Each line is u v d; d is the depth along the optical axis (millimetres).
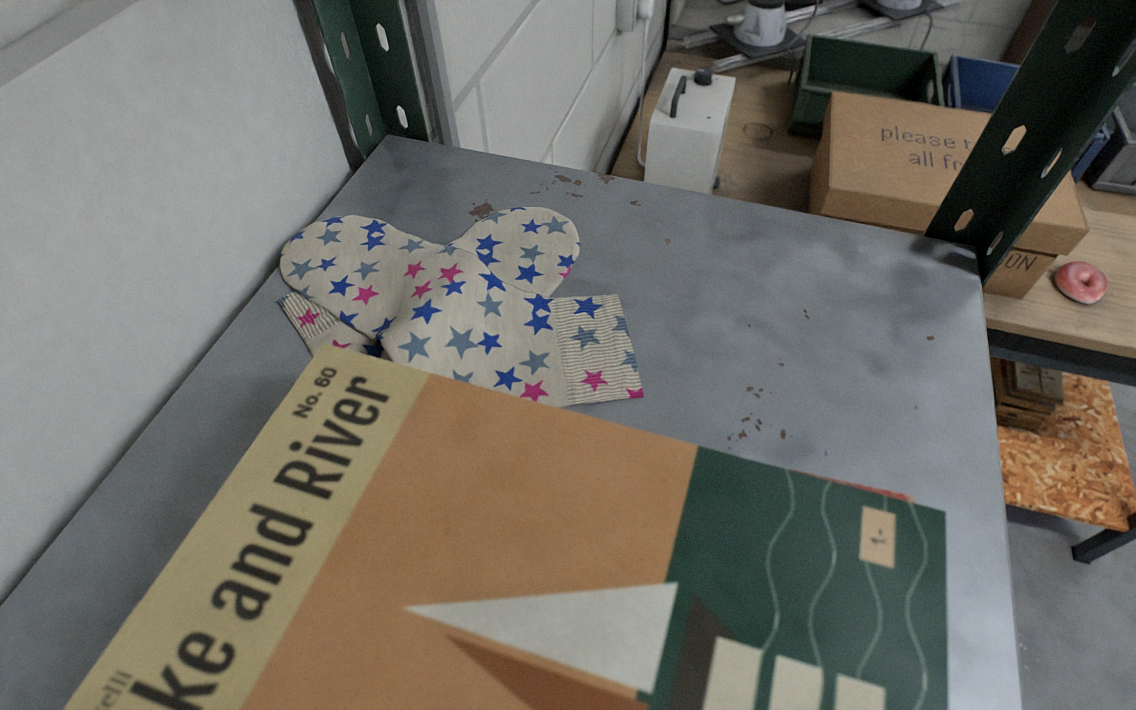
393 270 379
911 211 1043
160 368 351
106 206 298
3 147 250
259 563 226
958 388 341
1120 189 1308
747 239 411
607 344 355
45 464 297
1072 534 1754
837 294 382
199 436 321
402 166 456
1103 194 1317
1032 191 356
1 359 267
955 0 1732
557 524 236
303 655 208
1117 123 1276
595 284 386
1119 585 1667
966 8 3070
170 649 208
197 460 313
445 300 351
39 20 251
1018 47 2979
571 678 204
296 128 413
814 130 1411
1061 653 1565
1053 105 334
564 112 992
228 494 242
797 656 208
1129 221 1266
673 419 329
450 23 577
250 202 389
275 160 401
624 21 1164
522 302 370
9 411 276
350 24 413
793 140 1424
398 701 200
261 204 399
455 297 354
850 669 206
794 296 381
